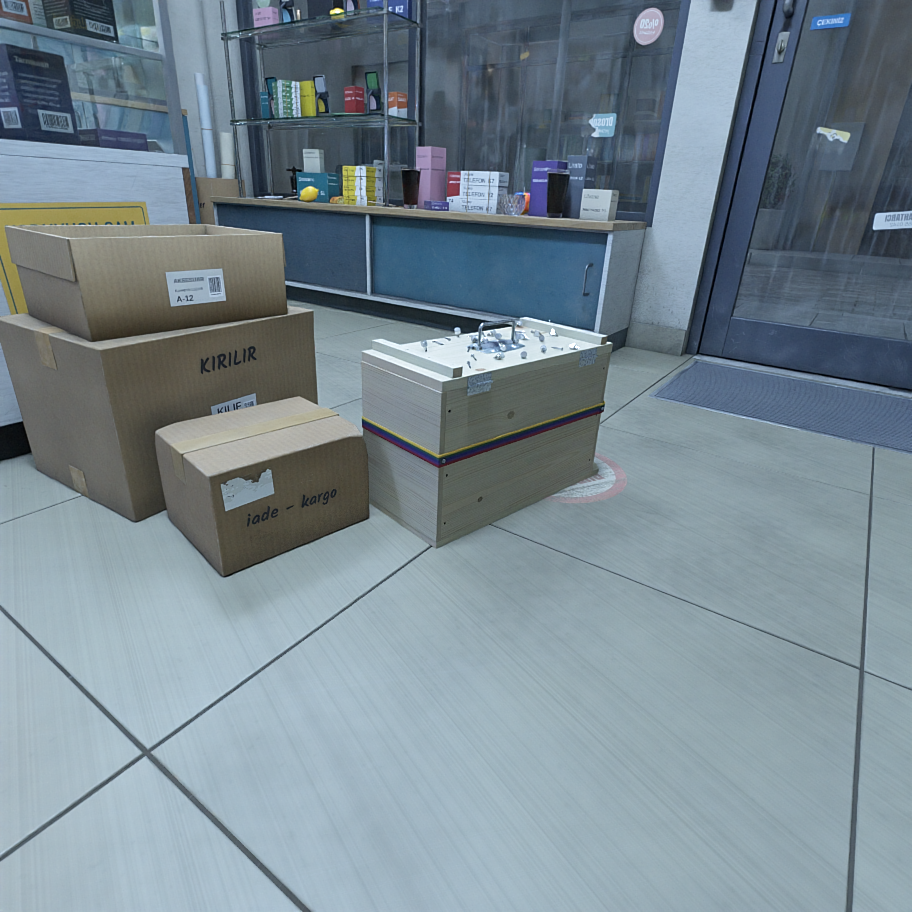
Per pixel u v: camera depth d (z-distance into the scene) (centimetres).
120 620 75.0
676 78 197.6
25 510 98.7
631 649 74.2
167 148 279.2
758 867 50.3
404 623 76.8
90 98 247.5
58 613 75.7
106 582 82.0
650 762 59.3
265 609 78.2
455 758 58.7
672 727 63.4
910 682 71.0
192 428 91.4
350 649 72.1
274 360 112.8
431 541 93.7
